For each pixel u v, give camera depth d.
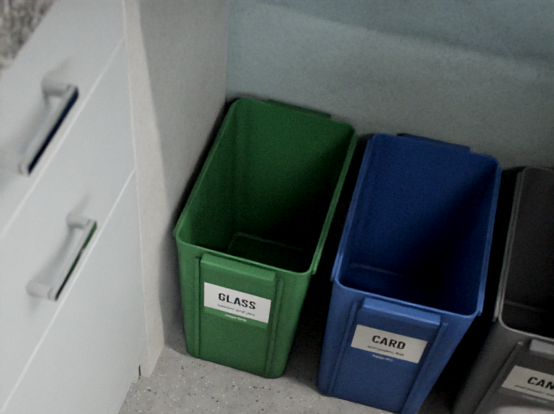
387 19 1.332
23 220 0.789
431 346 1.312
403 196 1.549
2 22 0.623
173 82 1.161
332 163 1.535
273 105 1.474
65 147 0.843
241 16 1.397
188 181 1.401
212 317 1.420
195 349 1.516
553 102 1.370
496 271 1.399
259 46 1.431
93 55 0.856
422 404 1.535
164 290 1.442
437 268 1.668
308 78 1.453
